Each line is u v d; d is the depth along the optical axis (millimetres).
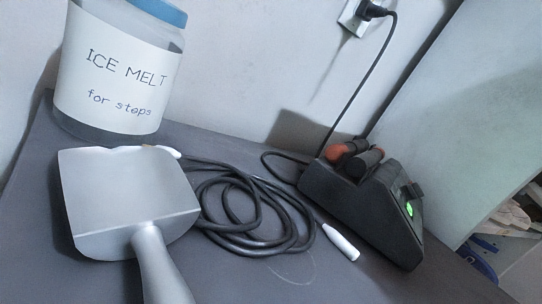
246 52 451
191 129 427
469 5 573
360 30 525
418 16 581
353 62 566
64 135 276
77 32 247
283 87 519
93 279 171
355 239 363
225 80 459
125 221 211
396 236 339
